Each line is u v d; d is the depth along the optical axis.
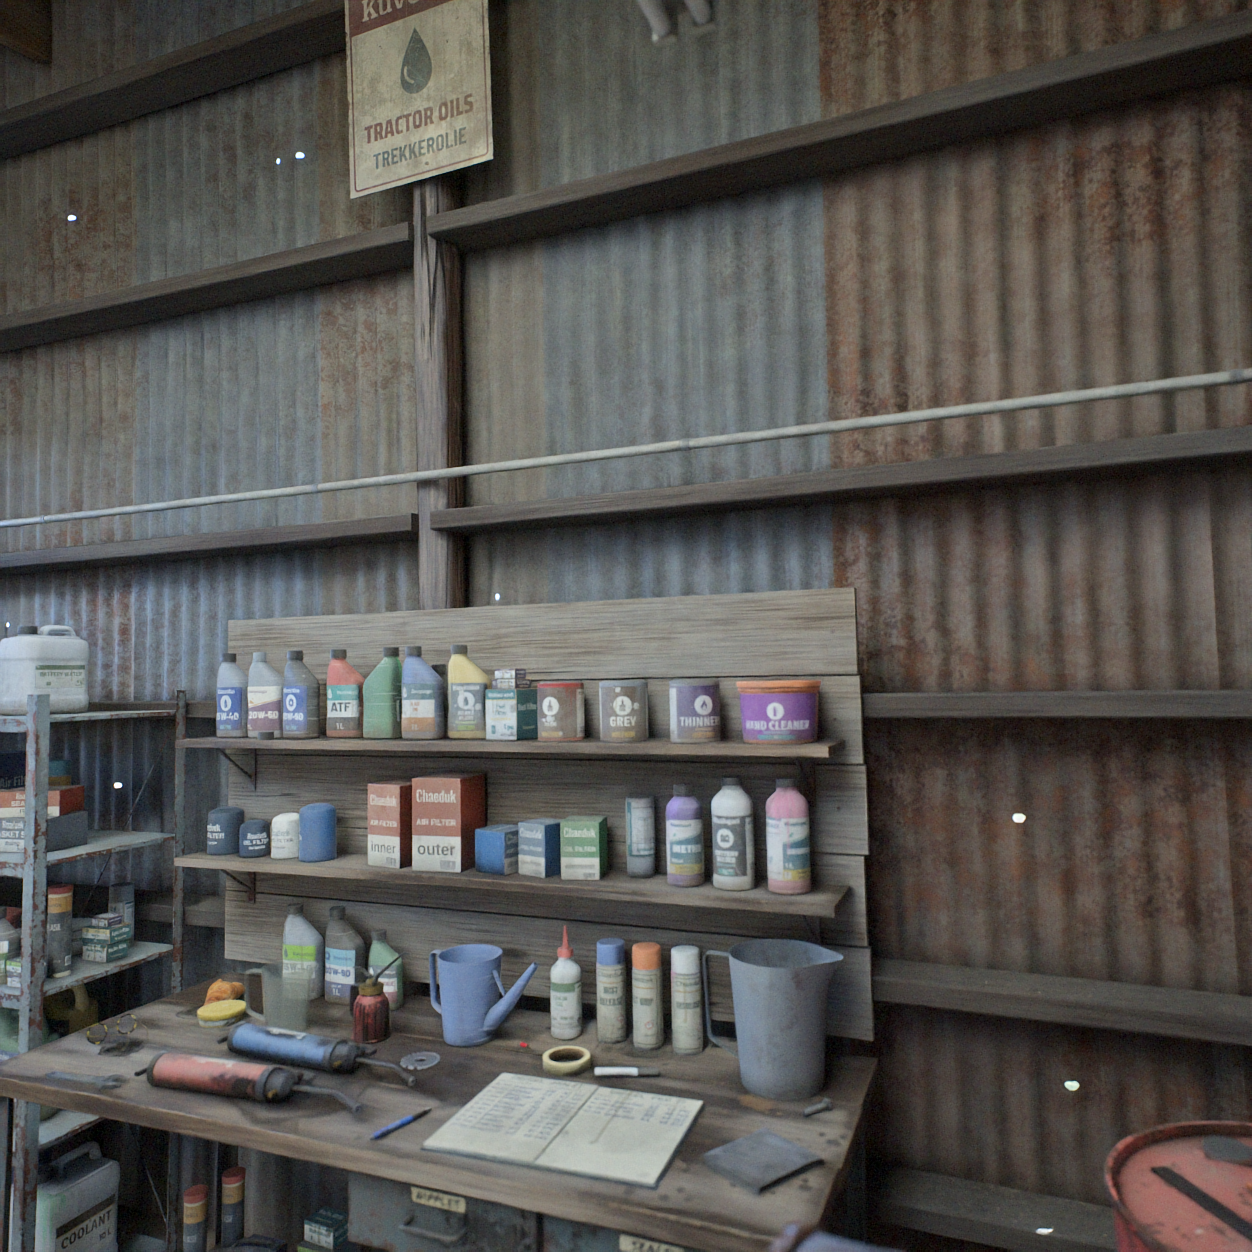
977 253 2.146
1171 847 1.944
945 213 2.171
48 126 3.231
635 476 2.444
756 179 2.284
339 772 2.540
